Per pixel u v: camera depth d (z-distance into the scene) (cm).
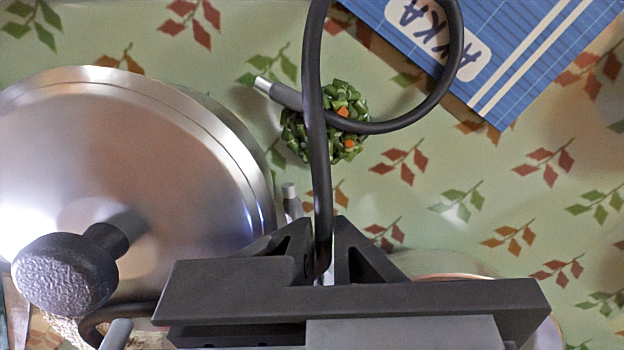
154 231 13.0
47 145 12.1
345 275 10.5
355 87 19.1
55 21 18.2
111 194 12.4
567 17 16.4
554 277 24.1
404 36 17.1
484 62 17.4
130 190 12.4
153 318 7.3
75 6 17.9
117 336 7.6
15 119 12.0
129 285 14.3
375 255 11.0
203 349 7.4
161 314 7.3
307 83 11.3
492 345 6.4
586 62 18.1
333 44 18.2
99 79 11.7
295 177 21.6
